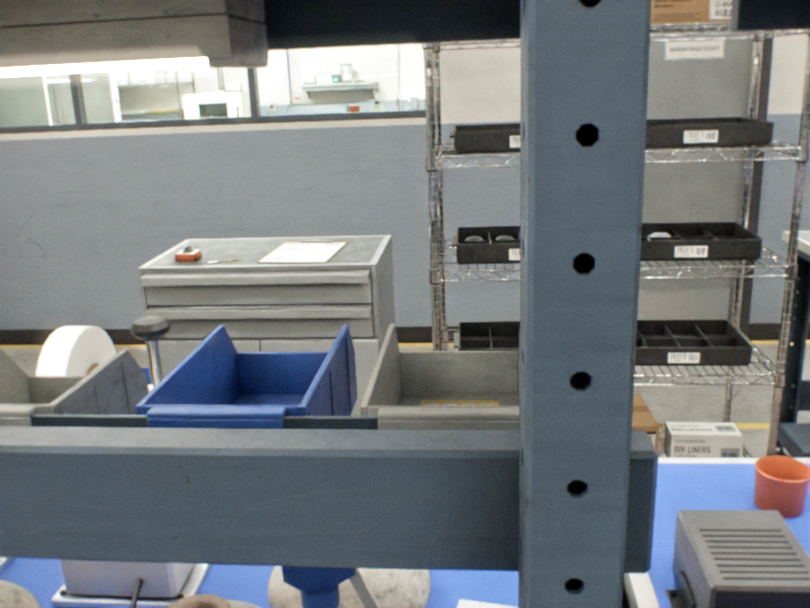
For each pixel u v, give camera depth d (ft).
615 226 0.994
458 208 13.602
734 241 7.469
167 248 14.303
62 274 14.644
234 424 1.495
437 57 8.389
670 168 13.439
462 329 8.929
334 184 13.679
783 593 2.508
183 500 1.405
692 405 11.279
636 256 1.005
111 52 1.644
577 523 1.122
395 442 1.374
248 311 7.819
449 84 13.014
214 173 13.817
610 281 1.015
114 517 1.430
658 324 8.715
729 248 7.498
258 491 1.385
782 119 12.685
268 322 7.942
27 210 14.338
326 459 1.354
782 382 7.589
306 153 13.566
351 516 1.383
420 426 1.460
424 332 14.301
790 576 2.559
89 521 1.438
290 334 7.958
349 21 2.012
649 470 1.305
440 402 2.074
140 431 1.456
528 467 1.108
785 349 7.509
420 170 13.472
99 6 1.619
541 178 0.985
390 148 13.410
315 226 13.929
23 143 13.975
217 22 1.607
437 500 1.358
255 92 13.407
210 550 1.431
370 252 8.197
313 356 2.138
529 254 1.020
